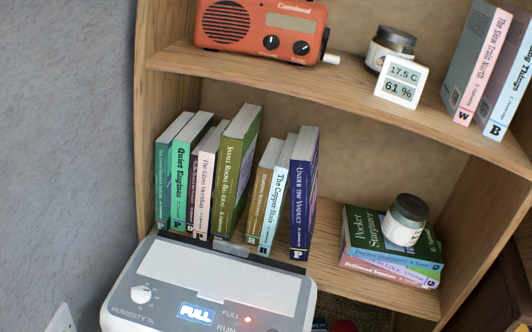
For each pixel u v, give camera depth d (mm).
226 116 823
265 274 629
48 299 497
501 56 468
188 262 619
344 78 546
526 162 495
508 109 477
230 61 517
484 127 516
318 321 1106
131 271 594
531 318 505
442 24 578
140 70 499
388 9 586
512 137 558
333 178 882
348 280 758
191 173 669
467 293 670
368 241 741
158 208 719
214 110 817
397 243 731
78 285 583
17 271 407
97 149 520
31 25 281
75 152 464
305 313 598
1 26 242
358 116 762
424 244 769
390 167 828
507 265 580
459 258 718
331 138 812
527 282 558
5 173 337
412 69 479
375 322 1097
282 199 696
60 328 535
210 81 768
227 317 570
